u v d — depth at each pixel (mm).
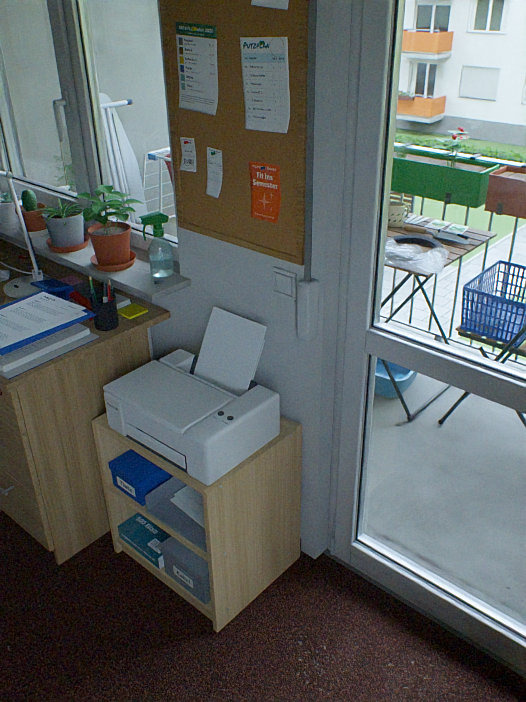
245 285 1947
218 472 1752
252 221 1811
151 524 2233
